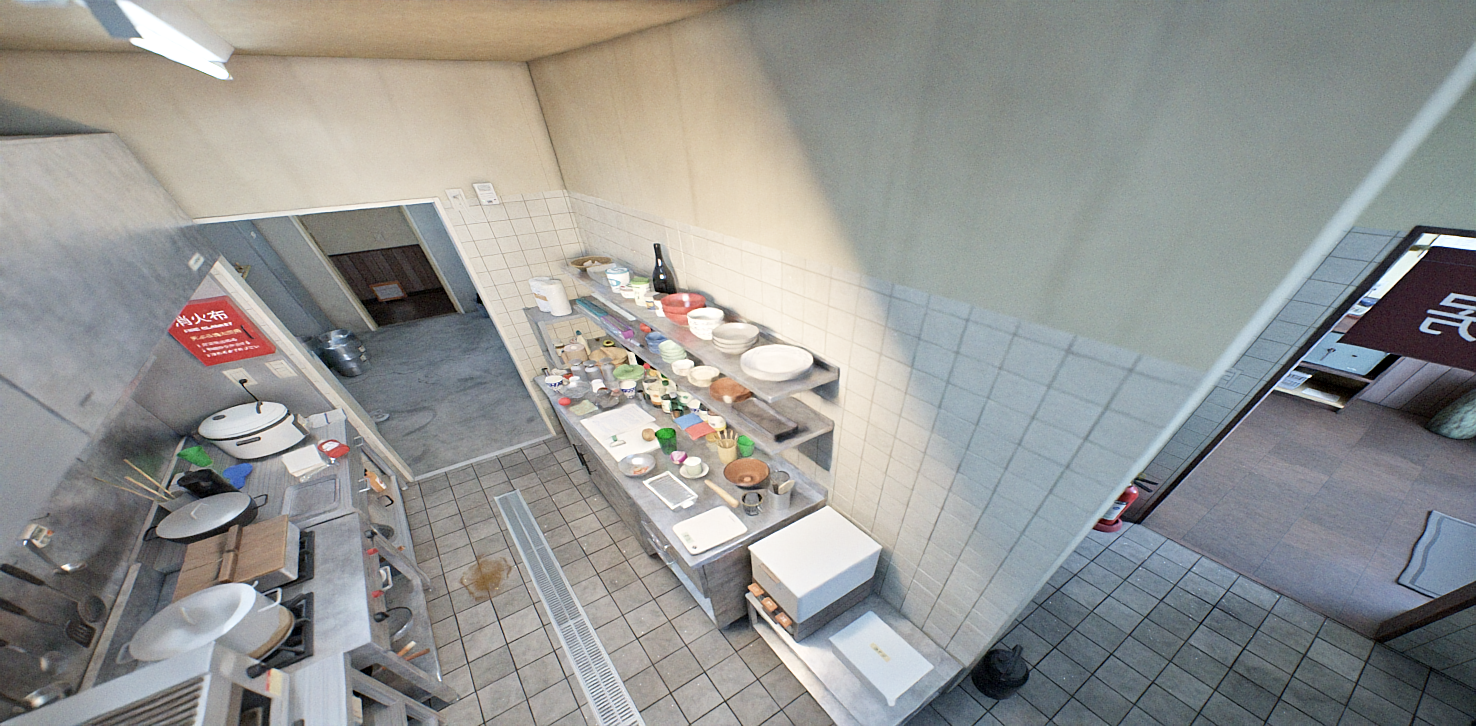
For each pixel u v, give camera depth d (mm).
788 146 1176
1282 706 1860
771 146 1221
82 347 957
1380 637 2055
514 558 2552
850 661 1597
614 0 1028
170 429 2249
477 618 2252
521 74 2217
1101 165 706
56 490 1551
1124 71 638
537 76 2182
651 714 1878
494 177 2391
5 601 1181
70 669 1301
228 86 1776
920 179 942
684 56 1321
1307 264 628
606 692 1953
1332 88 516
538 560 2546
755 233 1448
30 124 1598
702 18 1200
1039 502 1087
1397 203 1504
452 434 3555
